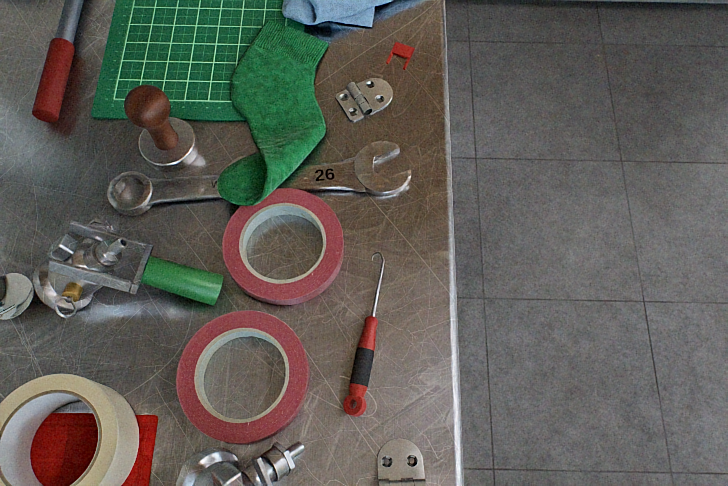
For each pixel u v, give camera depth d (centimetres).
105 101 63.7
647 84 172.2
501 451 134.8
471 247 153.0
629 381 140.8
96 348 54.3
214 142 62.3
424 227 59.0
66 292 50.1
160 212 59.3
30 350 54.1
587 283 149.7
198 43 66.6
